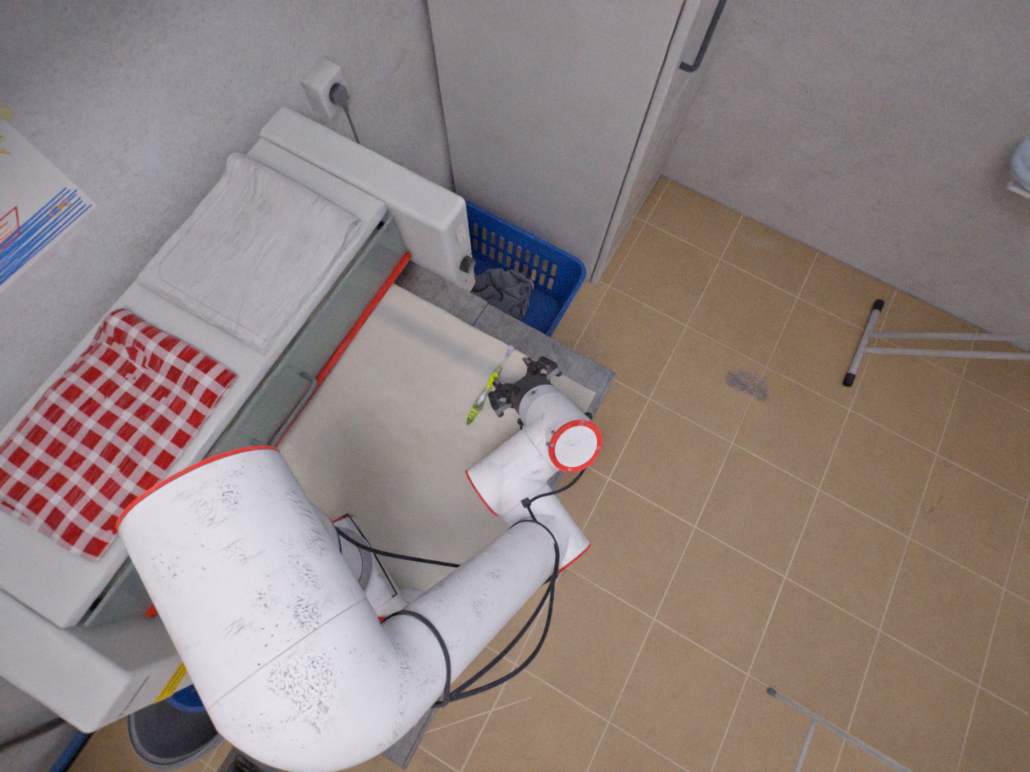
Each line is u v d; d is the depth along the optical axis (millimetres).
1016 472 1884
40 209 734
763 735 1618
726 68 1658
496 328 1070
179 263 863
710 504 1810
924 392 1956
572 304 2003
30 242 743
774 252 2101
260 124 1001
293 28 962
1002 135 1437
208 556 340
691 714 1627
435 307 1075
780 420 1904
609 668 1654
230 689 322
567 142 1400
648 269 2058
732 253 2092
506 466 708
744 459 1859
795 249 2108
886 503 1834
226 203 897
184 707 1333
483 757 1574
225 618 330
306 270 869
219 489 358
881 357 1989
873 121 1573
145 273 854
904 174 1665
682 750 1599
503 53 1251
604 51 1110
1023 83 1316
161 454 780
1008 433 1924
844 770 1601
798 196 1936
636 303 2014
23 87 652
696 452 1859
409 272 1097
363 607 378
